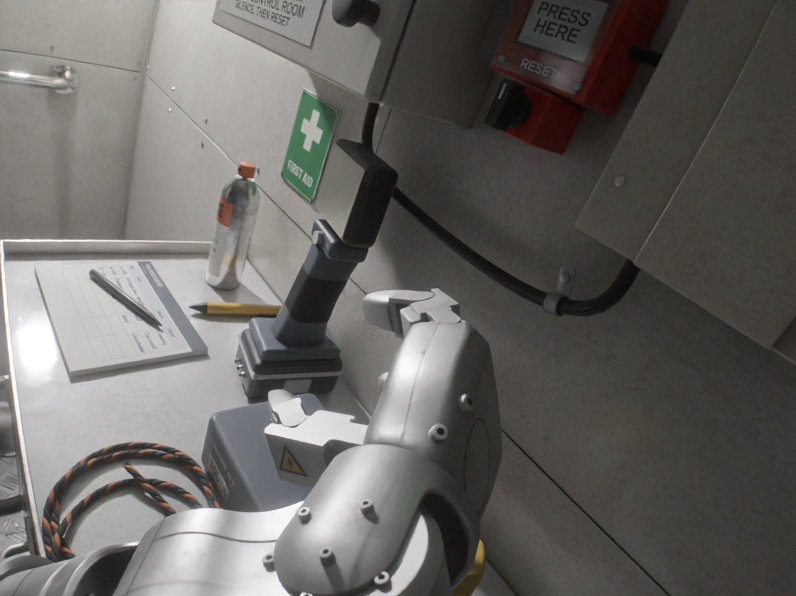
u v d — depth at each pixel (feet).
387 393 0.615
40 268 1.947
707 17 0.846
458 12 1.224
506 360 1.453
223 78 2.873
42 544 1.028
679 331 1.086
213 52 2.982
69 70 3.763
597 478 1.251
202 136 3.152
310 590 0.374
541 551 1.388
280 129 2.381
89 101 4.016
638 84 1.117
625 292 1.090
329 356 1.846
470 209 1.525
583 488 1.282
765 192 0.789
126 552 0.512
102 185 4.494
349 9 1.098
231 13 1.787
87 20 3.651
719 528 1.023
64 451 1.327
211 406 1.692
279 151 2.398
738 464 0.995
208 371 1.837
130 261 2.283
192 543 0.431
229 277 2.324
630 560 1.185
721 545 1.019
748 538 0.975
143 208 4.290
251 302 2.346
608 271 1.207
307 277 1.684
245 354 1.797
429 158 1.644
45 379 1.516
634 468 1.176
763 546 0.951
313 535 0.412
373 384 1.938
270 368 1.734
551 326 1.335
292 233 2.343
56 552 1.047
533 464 1.400
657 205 0.952
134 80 4.145
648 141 0.956
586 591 1.280
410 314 0.837
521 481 1.434
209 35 3.028
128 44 3.946
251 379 1.740
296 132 2.252
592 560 1.266
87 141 4.192
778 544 0.928
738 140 0.815
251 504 1.202
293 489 1.269
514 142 1.391
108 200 4.609
